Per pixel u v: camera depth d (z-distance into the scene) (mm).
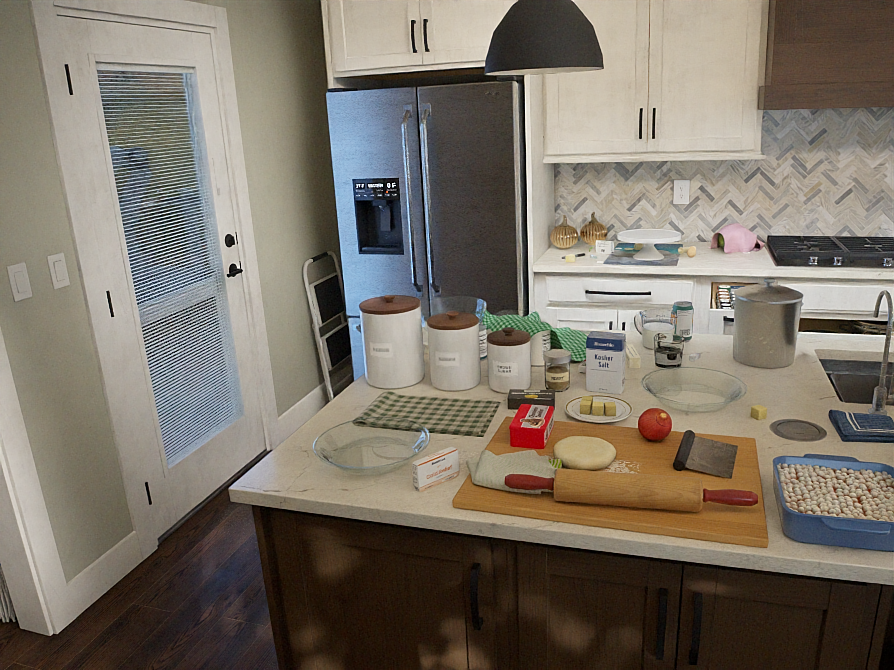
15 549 2305
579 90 3422
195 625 2427
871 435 1523
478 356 1930
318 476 1506
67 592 2442
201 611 2498
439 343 1885
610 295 3362
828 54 2856
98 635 2393
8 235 2185
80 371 2490
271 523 1533
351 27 3352
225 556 2817
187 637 2370
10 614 2453
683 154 3377
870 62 2819
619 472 1419
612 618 1333
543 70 1739
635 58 3301
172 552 2858
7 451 2195
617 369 1828
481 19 3166
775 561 1161
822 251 3156
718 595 1243
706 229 3732
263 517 1519
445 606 1444
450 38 3232
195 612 2494
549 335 2066
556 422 1660
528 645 1400
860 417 1608
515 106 3141
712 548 1191
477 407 1800
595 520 1267
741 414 1691
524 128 3337
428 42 3258
